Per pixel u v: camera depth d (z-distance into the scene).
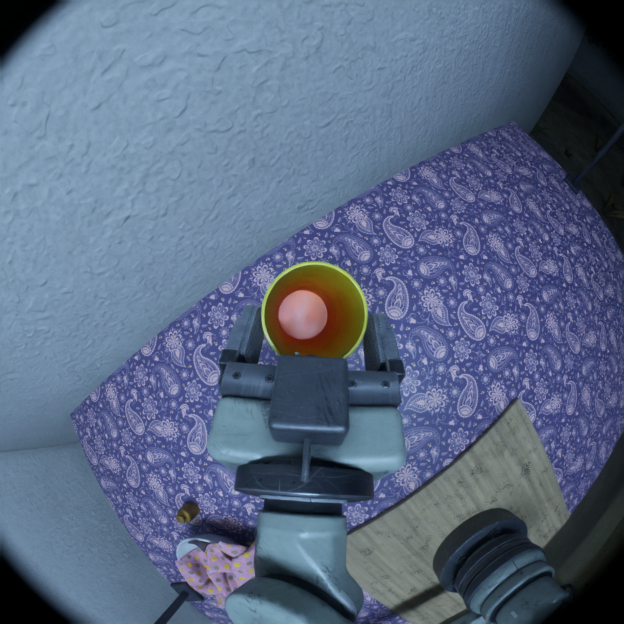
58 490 0.368
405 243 0.404
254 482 0.084
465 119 0.470
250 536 0.299
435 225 0.408
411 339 0.363
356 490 0.083
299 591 0.054
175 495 0.324
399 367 0.137
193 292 0.449
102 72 0.090
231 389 0.118
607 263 0.346
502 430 0.296
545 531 0.209
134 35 0.079
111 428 0.364
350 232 0.417
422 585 0.227
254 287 0.407
